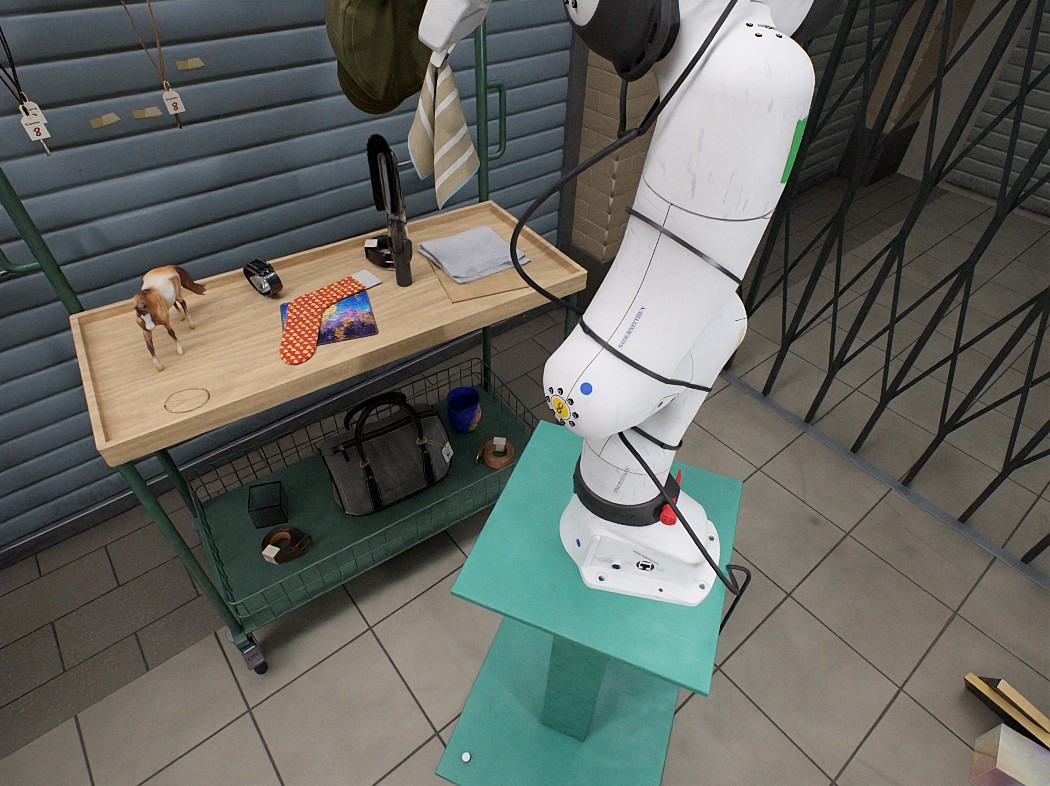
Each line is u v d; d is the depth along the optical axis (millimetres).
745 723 1350
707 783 1263
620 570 791
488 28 1622
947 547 1704
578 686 1119
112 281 1374
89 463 1581
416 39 983
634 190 2104
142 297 907
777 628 1515
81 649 1430
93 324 1096
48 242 1252
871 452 1962
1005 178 1312
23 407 1404
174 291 1007
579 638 737
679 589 779
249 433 1865
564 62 1846
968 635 1515
